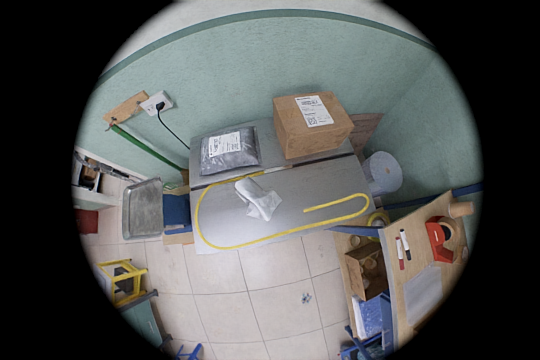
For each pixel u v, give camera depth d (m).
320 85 0.550
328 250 1.127
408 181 0.788
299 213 0.501
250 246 0.467
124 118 0.368
